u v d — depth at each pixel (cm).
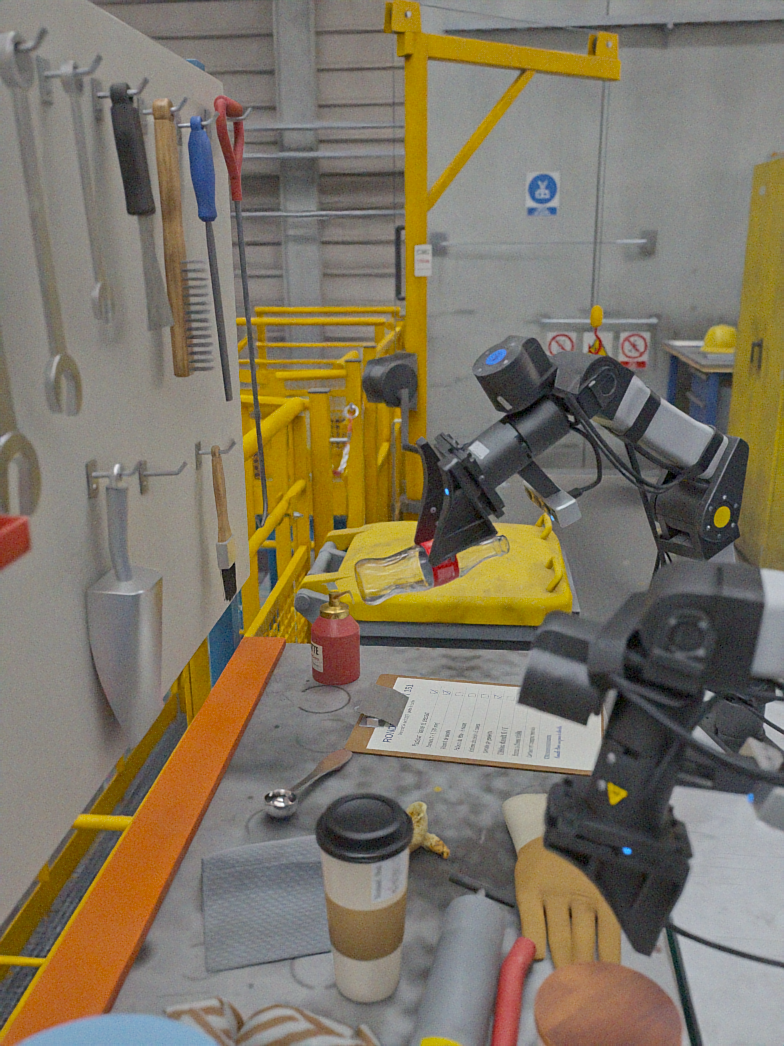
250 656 145.3
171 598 111.7
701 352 531.0
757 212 439.4
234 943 87.4
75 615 85.2
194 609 120.9
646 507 110.9
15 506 73.8
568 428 99.2
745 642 58.6
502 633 171.7
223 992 82.1
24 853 76.5
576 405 96.7
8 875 73.9
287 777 115.1
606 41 345.2
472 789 112.2
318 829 78.3
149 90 101.0
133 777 505.4
